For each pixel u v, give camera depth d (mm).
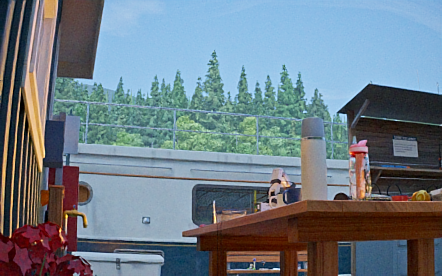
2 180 1168
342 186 8751
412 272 2040
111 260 6471
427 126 5232
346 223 1945
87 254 6491
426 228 2049
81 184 7562
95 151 7643
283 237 3311
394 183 4863
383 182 4931
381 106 4924
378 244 4339
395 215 1970
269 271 7112
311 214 1838
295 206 1802
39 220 3150
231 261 7381
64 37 4619
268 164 8398
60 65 4846
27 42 1492
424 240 2041
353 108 4944
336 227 1930
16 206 1618
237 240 3222
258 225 2332
